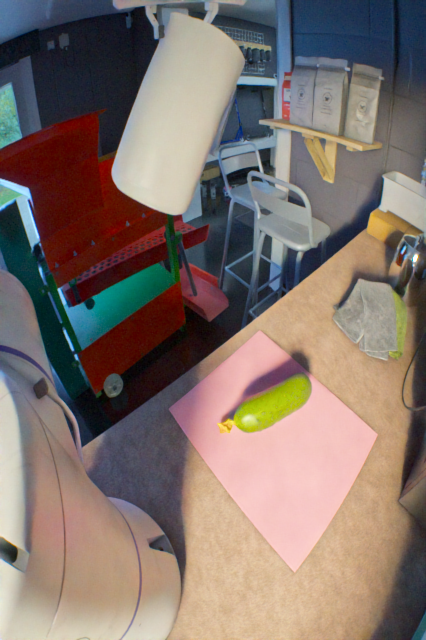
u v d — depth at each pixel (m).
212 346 1.766
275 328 0.535
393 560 0.221
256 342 0.511
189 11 2.483
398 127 0.850
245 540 0.287
